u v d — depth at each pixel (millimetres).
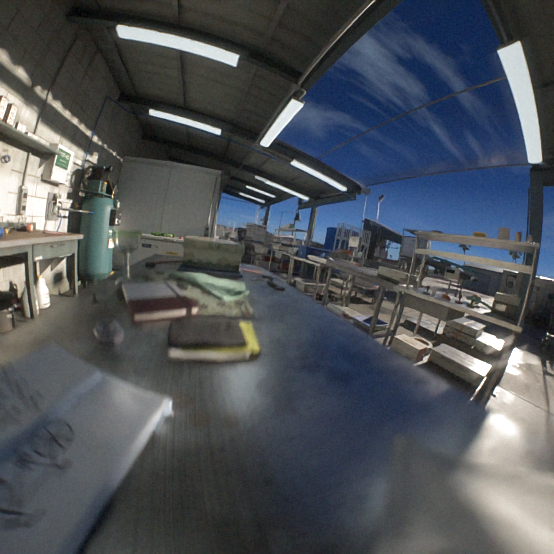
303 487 101
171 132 3332
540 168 871
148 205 3199
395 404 207
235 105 2254
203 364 244
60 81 756
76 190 1708
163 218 3366
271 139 2568
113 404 121
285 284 900
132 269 627
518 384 1190
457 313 1376
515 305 867
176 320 326
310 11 748
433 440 139
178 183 3341
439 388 236
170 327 291
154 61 1340
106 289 392
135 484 70
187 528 55
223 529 60
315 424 174
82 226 1788
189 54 1315
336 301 3330
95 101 1406
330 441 151
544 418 623
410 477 99
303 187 5081
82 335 205
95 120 1587
